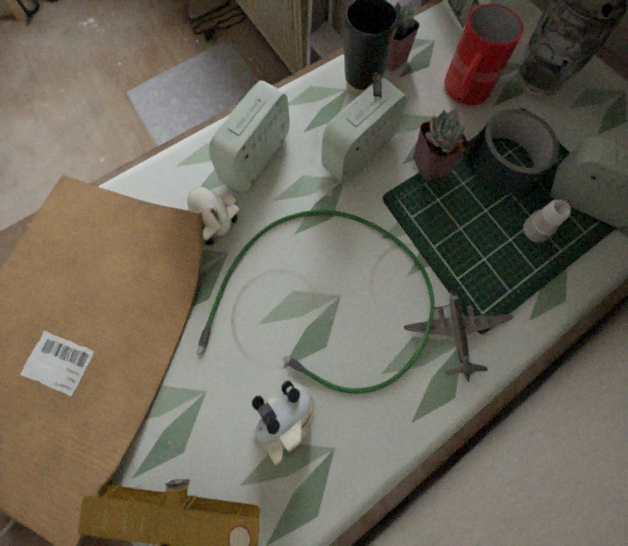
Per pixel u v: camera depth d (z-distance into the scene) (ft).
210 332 1.358
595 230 1.496
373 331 1.357
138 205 1.534
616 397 0.873
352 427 1.236
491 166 1.500
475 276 1.424
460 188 1.574
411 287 1.419
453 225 1.507
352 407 1.260
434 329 1.330
